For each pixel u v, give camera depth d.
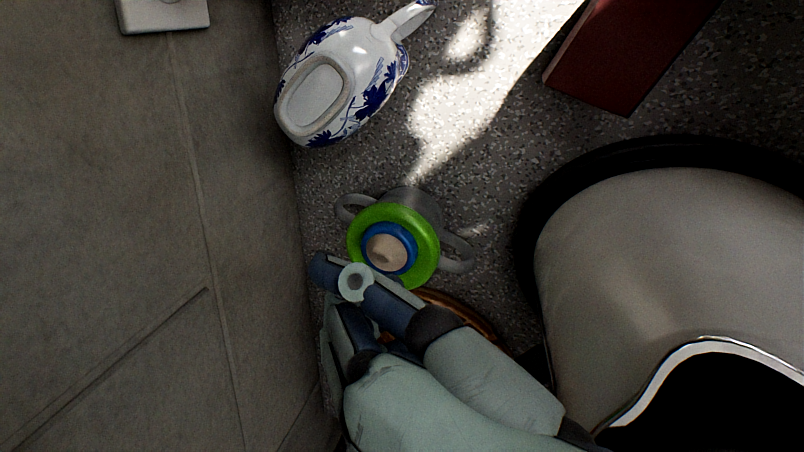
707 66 0.274
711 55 0.272
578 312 0.221
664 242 0.213
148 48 0.293
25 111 0.224
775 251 0.192
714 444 0.148
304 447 0.502
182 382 0.327
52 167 0.237
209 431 0.355
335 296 0.173
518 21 0.319
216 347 0.361
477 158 0.362
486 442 0.103
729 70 0.270
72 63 0.246
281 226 0.448
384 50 0.285
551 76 0.276
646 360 0.167
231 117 0.373
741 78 0.268
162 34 0.309
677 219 0.224
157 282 0.304
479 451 0.103
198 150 0.338
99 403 0.266
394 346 0.196
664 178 0.261
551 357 0.238
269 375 0.433
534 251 0.321
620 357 0.180
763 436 0.246
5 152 0.216
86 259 0.256
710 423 0.266
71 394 0.254
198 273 0.340
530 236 0.342
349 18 0.295
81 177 0.252
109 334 0.271
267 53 0.419
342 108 0.300
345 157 0.425
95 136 0.260
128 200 0.281
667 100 0.289
